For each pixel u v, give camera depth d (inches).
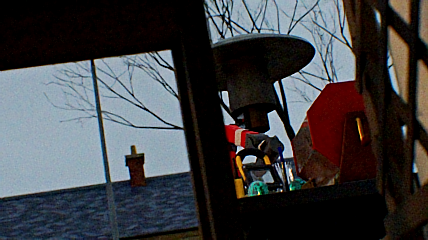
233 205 51.49
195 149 60.09
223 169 52.06
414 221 48.55
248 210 102.28
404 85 64.14
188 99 61.06
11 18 54.98
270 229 107.00
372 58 56.24
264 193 105.20
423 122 62.27
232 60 215.43
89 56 62.32
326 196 103.30
